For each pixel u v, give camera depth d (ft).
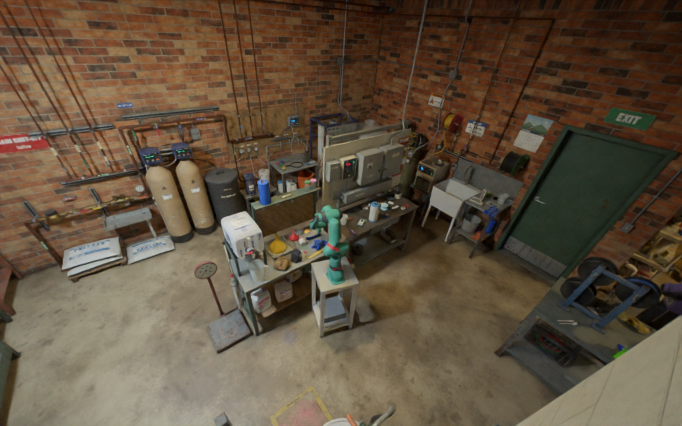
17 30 8.005
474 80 12.410
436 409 8.175
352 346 9.618
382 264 13.023
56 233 11.180
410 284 12.109
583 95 9.660
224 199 13.326
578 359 9.047
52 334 9.331
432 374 8.999
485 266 13.332
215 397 8.087
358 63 15.725
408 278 12.392
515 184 12.472
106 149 10.736
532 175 11.807
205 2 10.234
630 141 9.087
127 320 9.913
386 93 16.742
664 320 8.521
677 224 11.479
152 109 10.962
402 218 16.269
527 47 10.474
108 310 10.194
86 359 8.739
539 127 11.019
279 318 10.347
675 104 8.116
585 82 9.508
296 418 7.779
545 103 10.606
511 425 7.954
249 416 7.752
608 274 7.027
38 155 9.655
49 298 10.459
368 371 8.956
